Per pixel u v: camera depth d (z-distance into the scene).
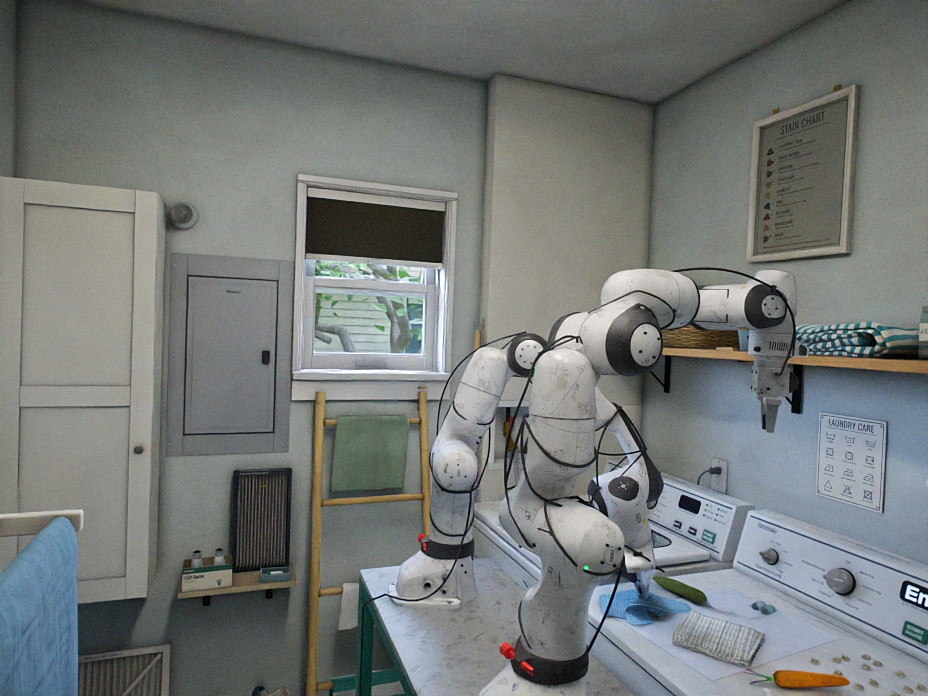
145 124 1.987
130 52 1.966
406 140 2.295
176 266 2.029
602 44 2.064
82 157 1.928
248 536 2.113
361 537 2.282
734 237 2.139
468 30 2.001
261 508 2.118
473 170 2.393
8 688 0.633
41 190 1.701
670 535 1.959
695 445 2.293
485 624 1.350
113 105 1.954
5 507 1.695
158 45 1.993
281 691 2.132
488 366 1.461
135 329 1.794
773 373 1.227
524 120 2.365
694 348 2.080
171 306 2.027
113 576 1.801
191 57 2.029
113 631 2.001
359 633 1.606
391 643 1.270
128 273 1.790
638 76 2.305
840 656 1.292
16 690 0.653
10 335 1.686
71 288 1.741
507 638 1.291
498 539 1.964
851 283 1.725
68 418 1.748
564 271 2.448
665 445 2.453
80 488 1.764
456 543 1.458
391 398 2.288
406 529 2.343
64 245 1.731
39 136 1.886
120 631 2.008
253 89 2.100
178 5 1.908
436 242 2.378
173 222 2.007
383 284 2.361
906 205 1.588
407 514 2.342
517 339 1.414
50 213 1.717
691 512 1.979
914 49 1.580
